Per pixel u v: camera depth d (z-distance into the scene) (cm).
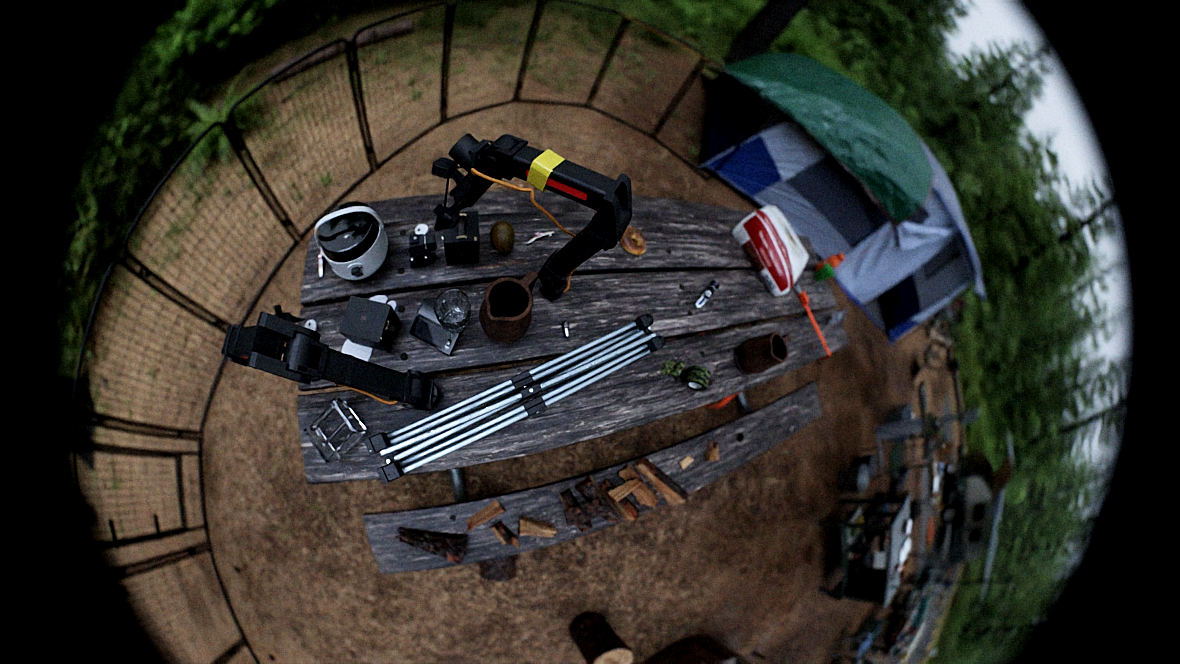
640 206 156.3
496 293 72.2
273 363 29.9
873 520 197.7
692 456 122.2
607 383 85.9
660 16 333.1
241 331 31.0
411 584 100.4
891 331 333.8
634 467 112.7
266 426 95.8
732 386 100.8
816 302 138.9
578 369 73.6
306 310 62.1
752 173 253.3
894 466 261.6
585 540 136.6
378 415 63.0
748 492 176.2
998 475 239.1
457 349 75.0
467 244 73.8
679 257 110.3
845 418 238.7
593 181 49.1
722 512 165.7
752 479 180.3
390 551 73.8
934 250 208.0
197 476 61.6
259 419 94.7
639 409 86.7
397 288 74.2
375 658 72.8
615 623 123.4
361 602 85.7
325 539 91.5
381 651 76.6
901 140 157.5
